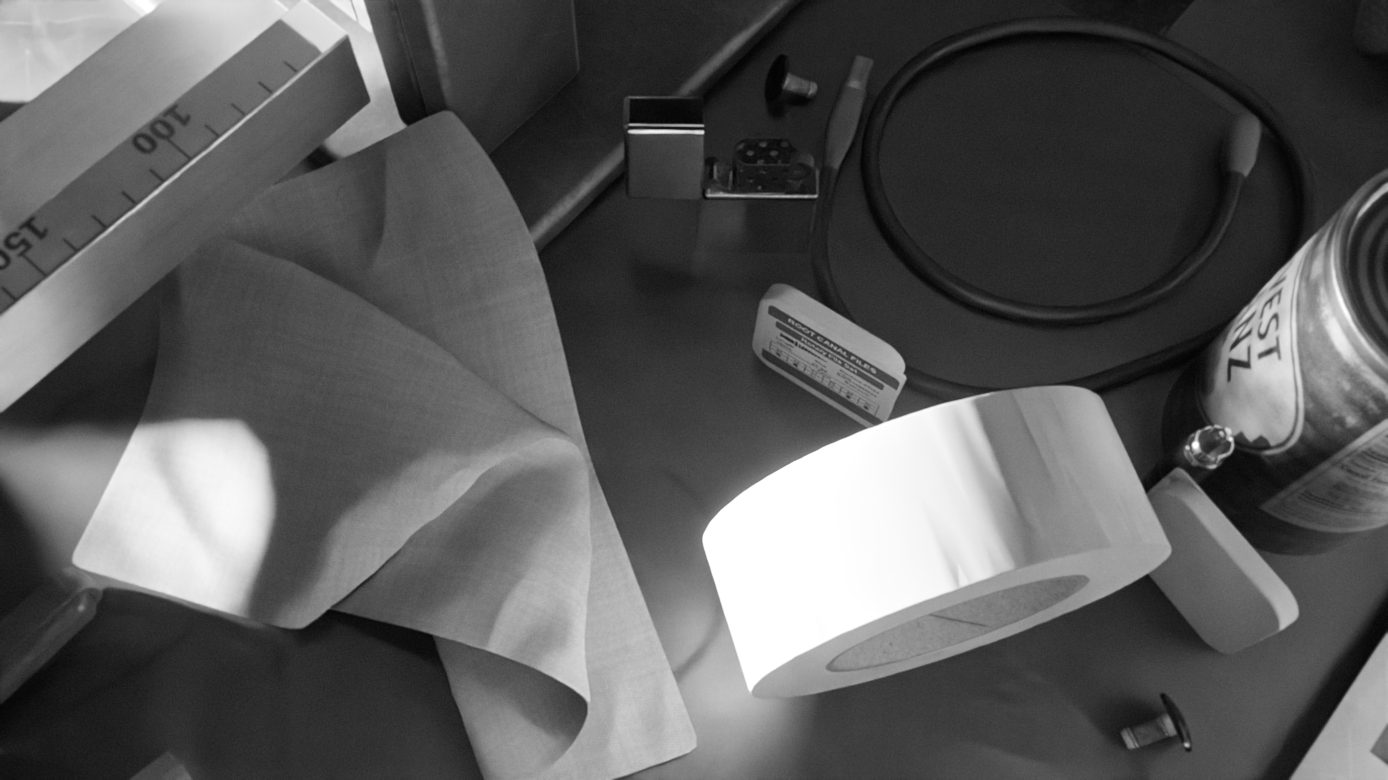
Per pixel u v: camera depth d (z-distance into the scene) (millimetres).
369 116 431
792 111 452
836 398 401
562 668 353
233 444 389
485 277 408
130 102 391
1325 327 309
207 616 379
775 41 464
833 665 327
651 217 434
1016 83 458
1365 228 312
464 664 368
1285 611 340
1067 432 295
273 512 380
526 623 359
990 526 279
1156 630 382
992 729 370
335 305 392
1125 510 293
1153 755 368
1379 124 796
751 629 308
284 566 373
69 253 352
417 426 374
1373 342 298
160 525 388
